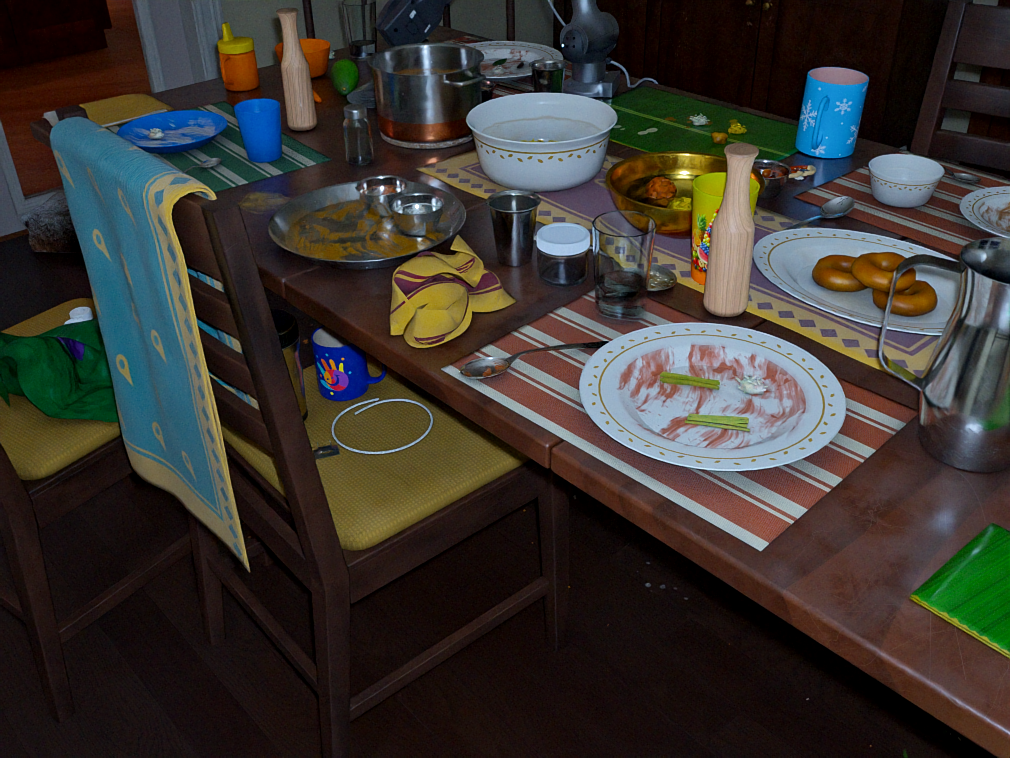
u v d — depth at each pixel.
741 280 1.165
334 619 1.330
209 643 1.779
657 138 1.719
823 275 1.227
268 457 1.468
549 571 1.646
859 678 1.683
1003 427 0.898
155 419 1.340
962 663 0.753
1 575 1.937
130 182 1.062
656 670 1.707
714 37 3.619
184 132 1.790
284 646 1.505
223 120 1.789
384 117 1.707
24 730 1.633
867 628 0.784
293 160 1.669
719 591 1.859
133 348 1.303
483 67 2.084
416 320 1.141
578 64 1.909
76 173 1.190
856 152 1.646
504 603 1.619
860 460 0.960
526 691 1.676
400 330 1.179
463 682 1.695
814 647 1.742
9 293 2.926
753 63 3.529
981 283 0.855
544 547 1.627
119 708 1.665
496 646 1.760
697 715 1.628
